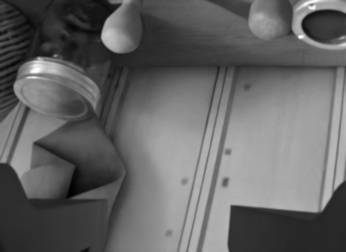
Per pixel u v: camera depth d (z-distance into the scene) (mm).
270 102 573
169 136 593
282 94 573
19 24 547
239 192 537
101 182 561
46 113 525
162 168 577
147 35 548
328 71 568
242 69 604
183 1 491
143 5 508
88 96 482
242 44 528
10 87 534
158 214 553
